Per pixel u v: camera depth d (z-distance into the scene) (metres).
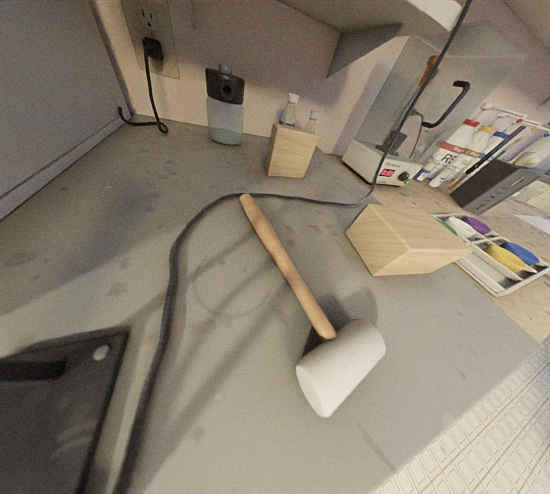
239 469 0.083
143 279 0.135
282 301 0.150
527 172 0.419
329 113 0.517
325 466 0.089
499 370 0.151
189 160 0.294
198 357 0.109
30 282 0.116
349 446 0.097
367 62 0.442
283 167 0.317
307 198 0.283
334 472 0.089
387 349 0.141
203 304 0.132
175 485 0.076
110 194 0.192
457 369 0.143
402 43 0.430
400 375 0.129
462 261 0.284
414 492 0.572
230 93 0.304
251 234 0.200
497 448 0.708
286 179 0.332
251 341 0.122
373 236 0.197
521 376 0.965
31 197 0.165
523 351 0.172
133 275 0.135
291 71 0.416
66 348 0.094
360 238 0.217
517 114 0.498
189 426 0.088
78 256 0.136
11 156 0.150
